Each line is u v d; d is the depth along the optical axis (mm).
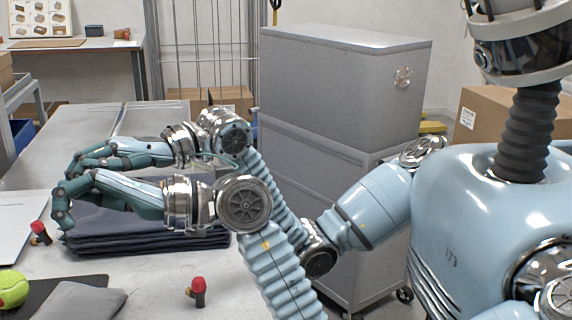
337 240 900
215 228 999
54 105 3755
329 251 893
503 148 676
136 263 968
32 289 889
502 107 2148
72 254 999
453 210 689
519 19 546
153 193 531
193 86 4102
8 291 805
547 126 641
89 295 825
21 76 2136
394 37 1649
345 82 1611
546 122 638
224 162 745
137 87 3417
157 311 837
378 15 4042
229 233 1004
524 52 566
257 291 884
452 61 4303
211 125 691
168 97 3747
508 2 558
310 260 884
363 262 1821
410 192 835
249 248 557
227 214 540
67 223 519
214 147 687
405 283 2066
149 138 662
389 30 4109
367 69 1521
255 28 3787
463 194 680
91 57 3894
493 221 617
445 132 4062
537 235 581
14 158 1618
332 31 1788
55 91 3974
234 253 997
